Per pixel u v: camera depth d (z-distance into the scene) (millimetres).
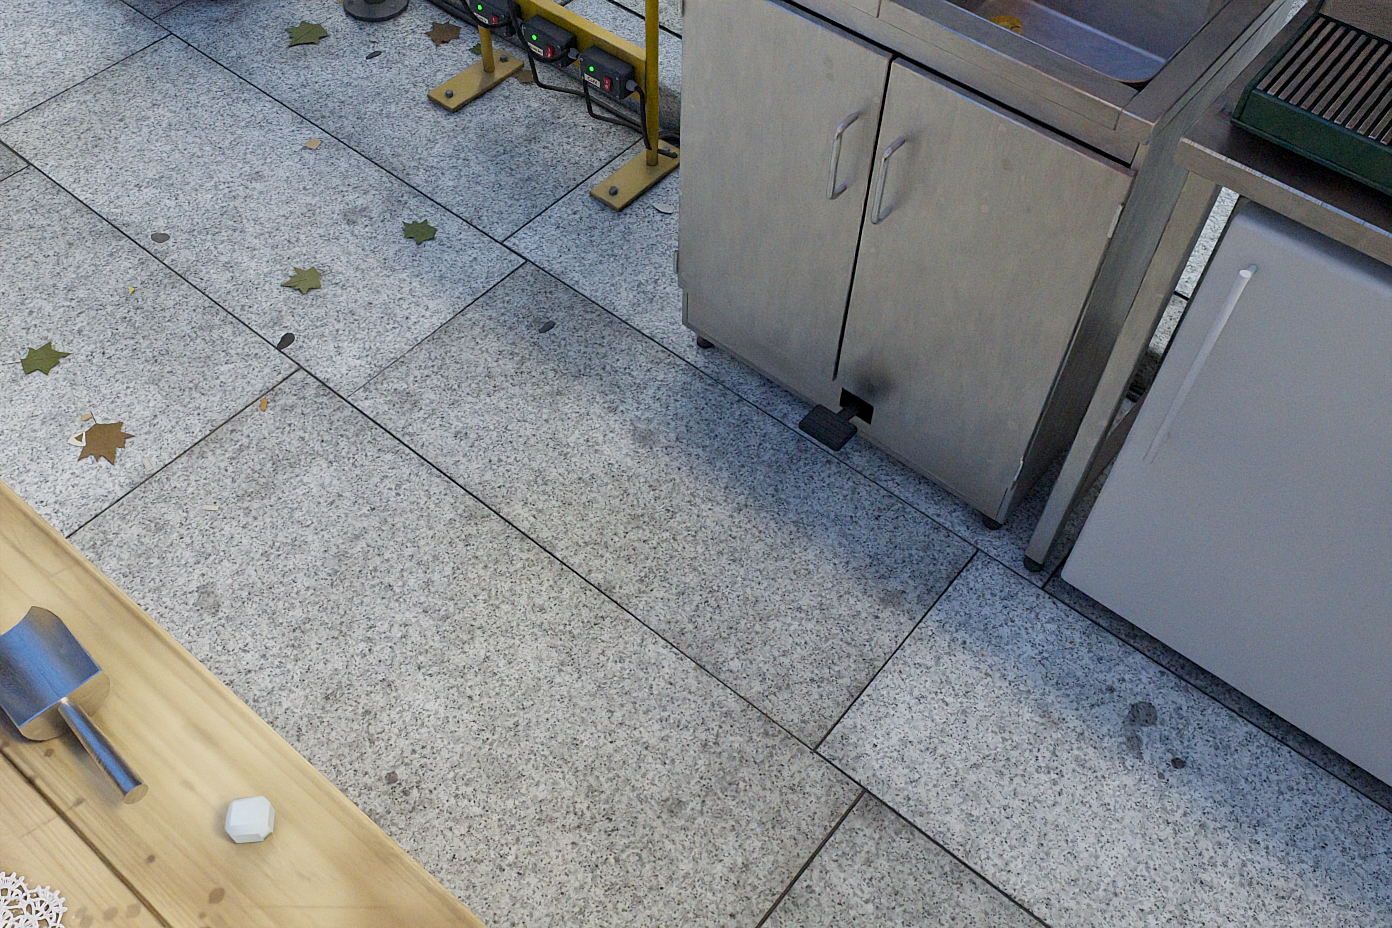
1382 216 1294
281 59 2801
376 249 2451
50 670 929
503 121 2692
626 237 2487
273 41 2839
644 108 2456
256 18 2889
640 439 2186
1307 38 1366
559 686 1900
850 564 2043
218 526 2057
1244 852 1774
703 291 2129
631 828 1772
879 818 1789
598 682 1906
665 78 2633
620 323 2349
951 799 1809
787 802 1800
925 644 1959
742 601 1997
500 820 1774
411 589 1995
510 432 2188
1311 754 1864
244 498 2091
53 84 2728
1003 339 1734
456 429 2189
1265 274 1403
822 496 2123
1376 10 1350
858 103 1638
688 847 1758
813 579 2024
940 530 2087
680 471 2147
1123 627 1985
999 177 1562
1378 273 1335
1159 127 1399
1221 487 1643
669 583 2013
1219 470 1627
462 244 2465
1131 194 1474
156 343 2290
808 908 1711
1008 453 1876
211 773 885
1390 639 1617
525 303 2373
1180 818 1801
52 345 2281
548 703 1883
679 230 2065
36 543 995
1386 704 1693
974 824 1788
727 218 1964
